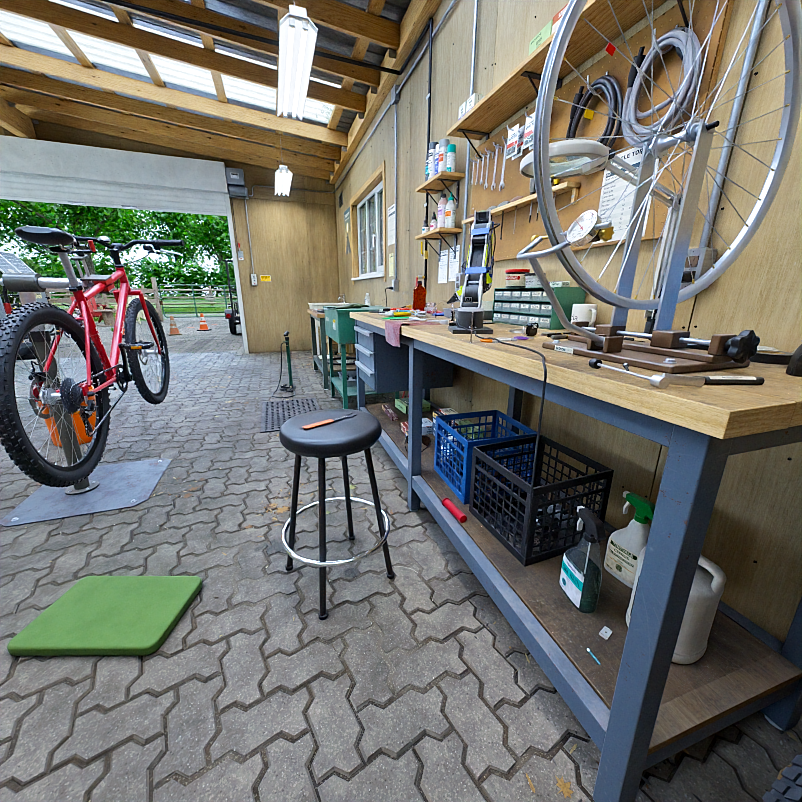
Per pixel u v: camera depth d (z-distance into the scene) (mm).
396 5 2646
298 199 5986
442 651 1102
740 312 973
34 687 1013
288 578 1376
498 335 1229
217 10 2845
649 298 1197
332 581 1366
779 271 895
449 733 907
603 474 1183
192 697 982
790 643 878
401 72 2899
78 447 1932
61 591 1327
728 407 465
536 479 1538
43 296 9941
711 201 988
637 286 1232
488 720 929
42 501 1874
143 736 900
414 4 2474
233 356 6043
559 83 1466
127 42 3072
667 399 520
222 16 2828
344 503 1860
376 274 4090
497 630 1171
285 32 2188
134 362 2029
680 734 737
